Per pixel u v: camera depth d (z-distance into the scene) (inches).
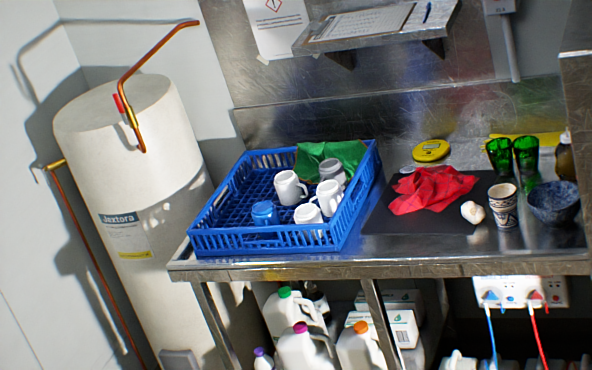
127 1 128.52
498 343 138.91
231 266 109.77
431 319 133.12
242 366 138.89
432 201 109.70
